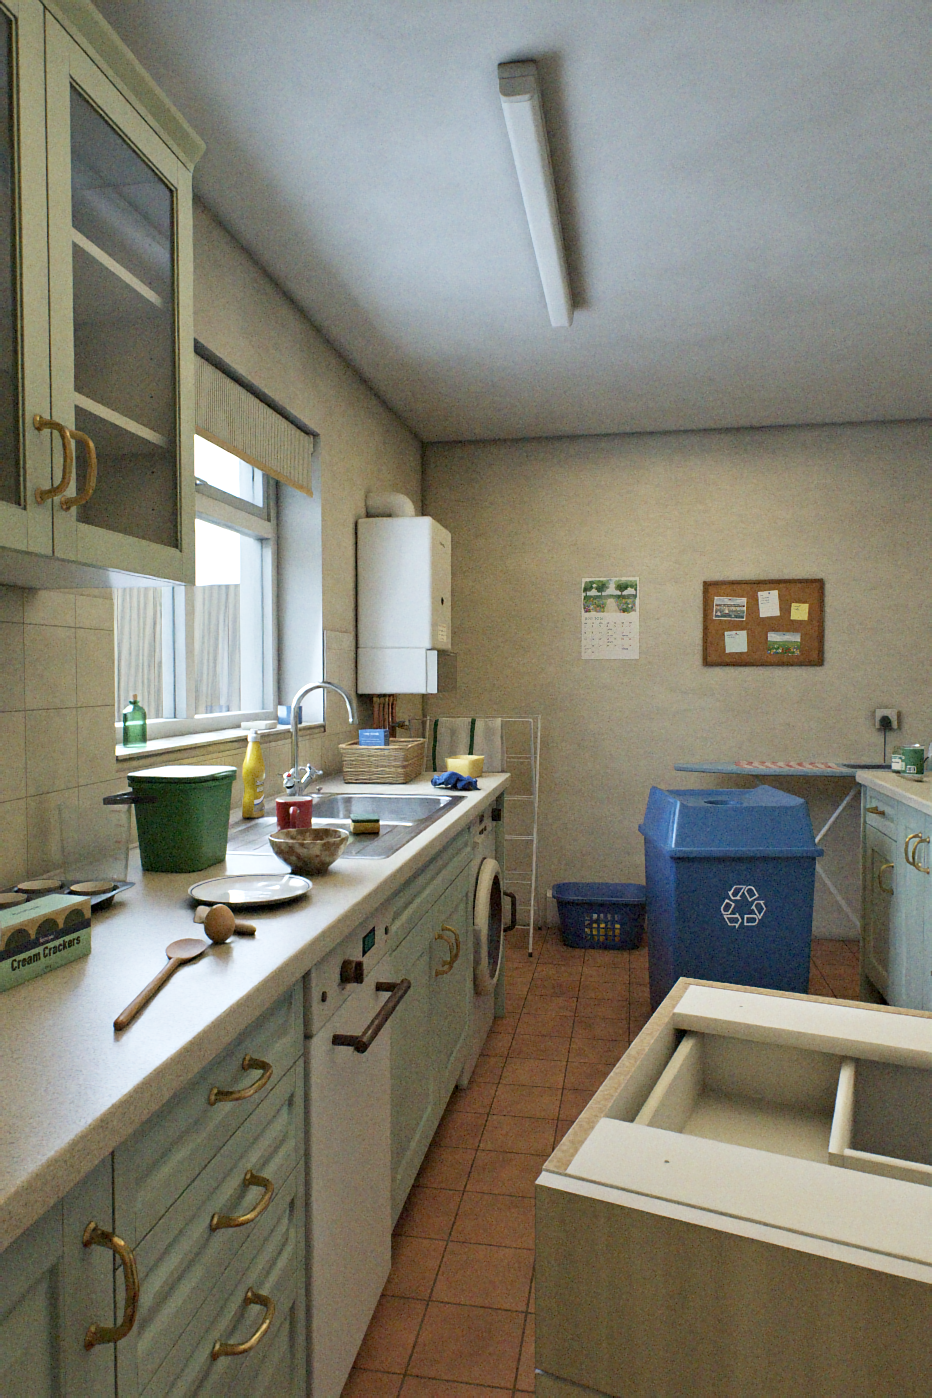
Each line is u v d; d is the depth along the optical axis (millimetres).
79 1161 731
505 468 4581
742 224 2389
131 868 1733
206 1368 1032
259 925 1338
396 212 2323
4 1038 924
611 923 4453
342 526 3378
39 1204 682
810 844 2989
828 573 4327
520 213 2329
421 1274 1941
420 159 2084
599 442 4495
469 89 1835
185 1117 982
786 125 1957
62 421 1204
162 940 1263
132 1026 955
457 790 2882
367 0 1592
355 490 3536
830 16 1633
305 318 2987
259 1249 1197
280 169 2124
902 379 3653
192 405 1560
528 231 2424
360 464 3600
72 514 1226
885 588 4284
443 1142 2487
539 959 4078
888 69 1776
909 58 1745
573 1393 709
